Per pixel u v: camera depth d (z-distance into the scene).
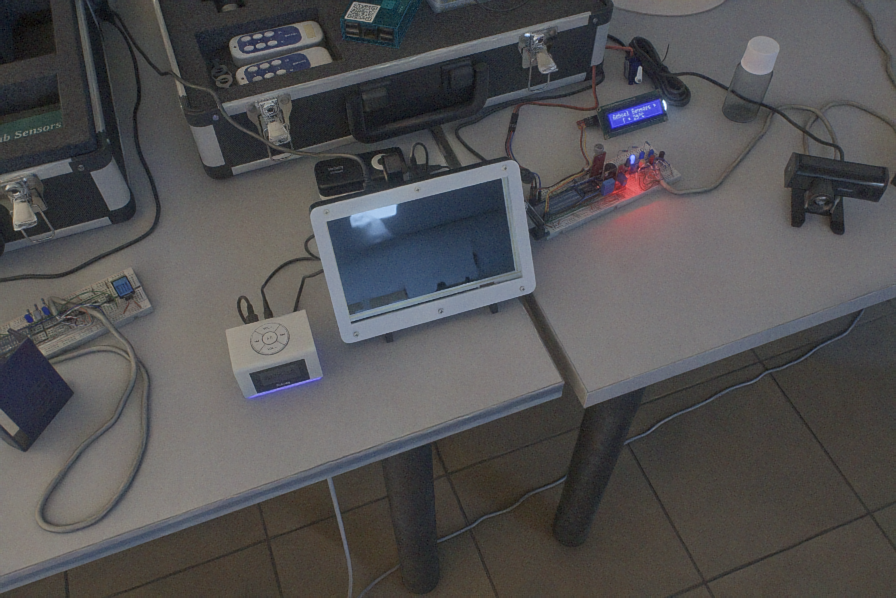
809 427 1.468
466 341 0.708
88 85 0.781
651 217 0.793
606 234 0.780
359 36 0.810
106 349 0.701
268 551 1.340
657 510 1.376
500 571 1.317
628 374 0.686
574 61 0.877
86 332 0.706
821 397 1.504
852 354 1.559
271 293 0.741
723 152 0.846
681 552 1.333
